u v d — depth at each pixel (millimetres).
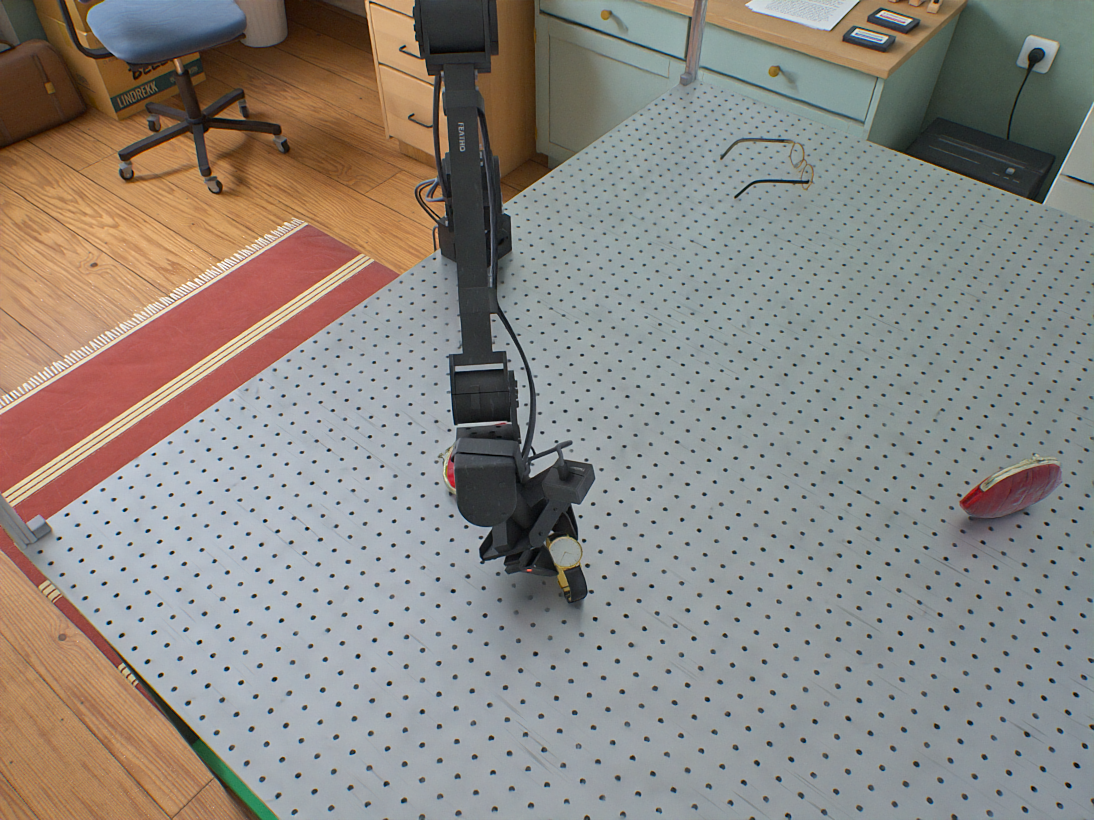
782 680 947
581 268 1414
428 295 1373
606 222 1496
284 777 883
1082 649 969
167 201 2968
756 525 1086
